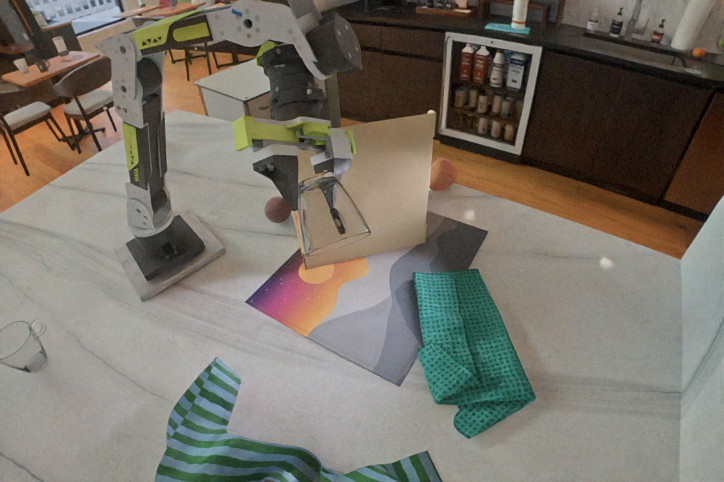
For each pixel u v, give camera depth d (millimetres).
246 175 1038
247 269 778
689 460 432
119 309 709
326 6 2671
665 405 512
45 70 2710
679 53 1936
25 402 555
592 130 2123
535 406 540
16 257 836
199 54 5156
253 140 400
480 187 2405
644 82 1792
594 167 2251
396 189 694
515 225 841
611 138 2082
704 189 1909
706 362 487
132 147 582
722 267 538
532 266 749
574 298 684
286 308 700
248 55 4854
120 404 561
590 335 622
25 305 718
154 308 709
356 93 2911
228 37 422
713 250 590
